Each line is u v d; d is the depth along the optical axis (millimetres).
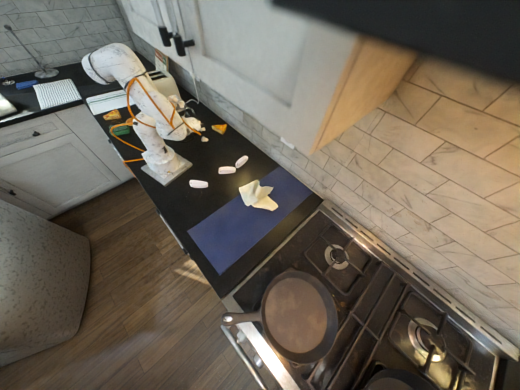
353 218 800
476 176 424
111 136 1035
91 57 505
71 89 1269
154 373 1148
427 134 449
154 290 1403
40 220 1175
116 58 491
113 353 1189
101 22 1458
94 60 505
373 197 664
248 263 689
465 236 511
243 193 832
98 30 1474
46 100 1178
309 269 703
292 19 224
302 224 812
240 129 1097
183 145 1029
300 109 281
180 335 1261
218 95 1070
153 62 1555
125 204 1803
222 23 312
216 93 1075
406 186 555
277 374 533
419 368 542
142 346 1217
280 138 868
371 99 362
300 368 542
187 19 365
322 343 533
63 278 1181
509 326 557
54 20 1304
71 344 1202
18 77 1326
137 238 1621
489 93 346
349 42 189
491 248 480
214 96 1111
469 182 440
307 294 612
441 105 403
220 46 347
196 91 1185
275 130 352
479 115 370
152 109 565
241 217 792
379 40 64
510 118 344
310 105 264
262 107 343
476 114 372
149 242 1607
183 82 1329
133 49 1693
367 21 64
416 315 638
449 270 601
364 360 561
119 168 1728
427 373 553
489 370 566
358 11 64
